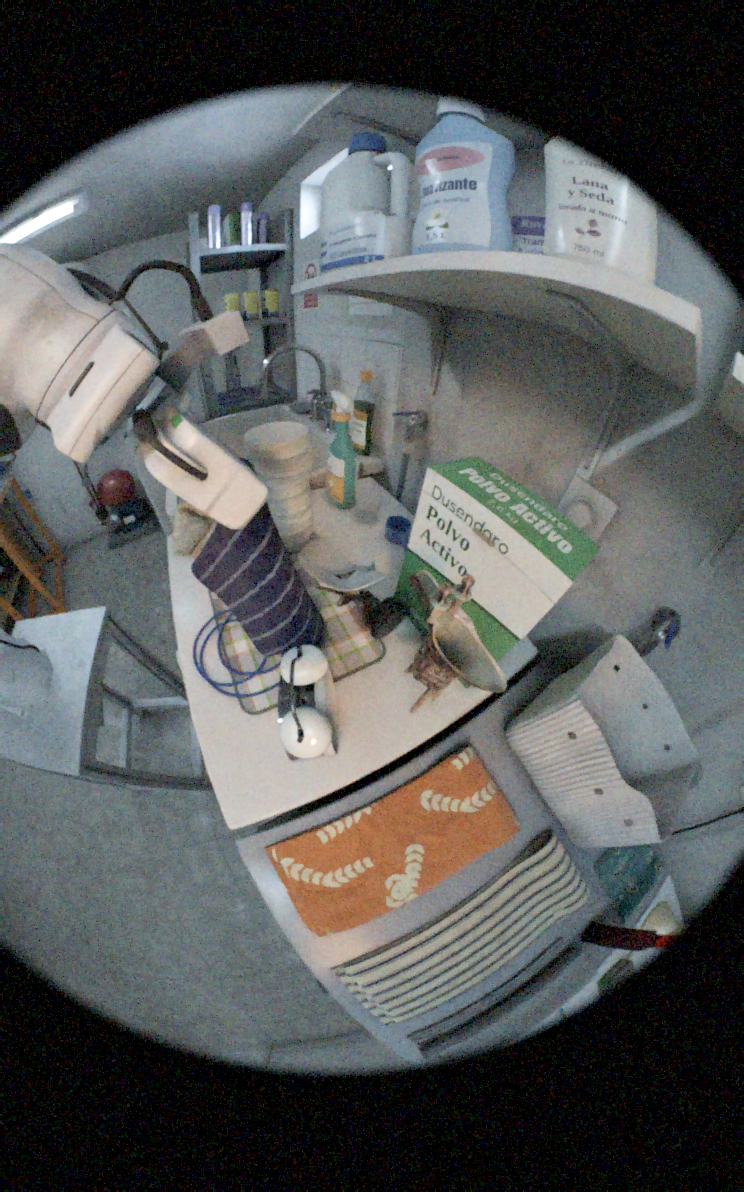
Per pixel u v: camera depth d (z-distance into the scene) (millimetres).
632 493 238
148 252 709
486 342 340
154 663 735
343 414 502
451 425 505
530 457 377
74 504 1622
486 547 265
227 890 619
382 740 336
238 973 333
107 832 670
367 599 428
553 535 226
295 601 341
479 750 319
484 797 256
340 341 701
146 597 1507
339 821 264
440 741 350
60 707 377
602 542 306
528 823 240
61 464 1371
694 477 143
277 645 372
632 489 236
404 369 545
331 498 654
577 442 290
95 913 351
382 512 645
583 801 186
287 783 298
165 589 1550
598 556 319
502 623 279
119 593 1518
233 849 744
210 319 121
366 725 350
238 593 345
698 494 144
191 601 474
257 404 1114
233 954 405
